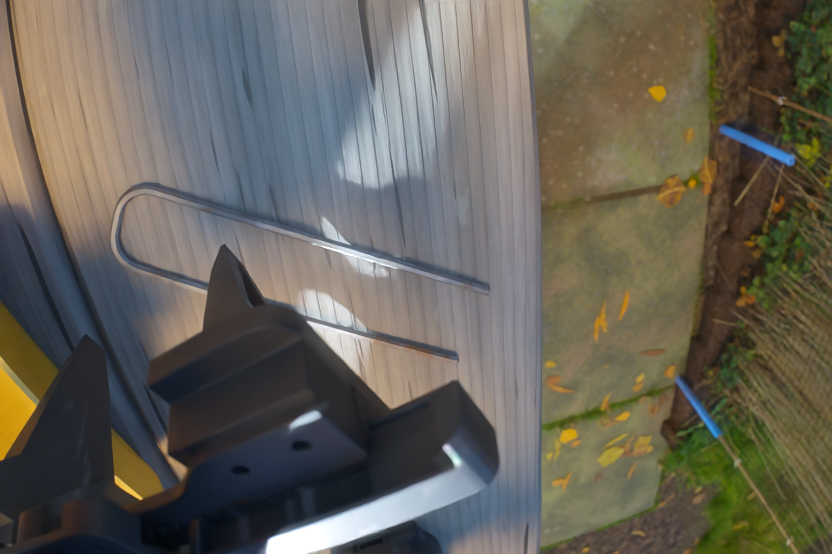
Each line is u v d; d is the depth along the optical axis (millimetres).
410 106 196
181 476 247
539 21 983
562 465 1546
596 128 1105
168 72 170
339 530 88
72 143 170
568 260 1231
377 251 217
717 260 1226
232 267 143
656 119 1124
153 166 182
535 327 253
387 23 181
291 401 79
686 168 1195
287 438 79
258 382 83
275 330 84
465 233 222
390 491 84
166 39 165
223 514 94
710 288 1353
